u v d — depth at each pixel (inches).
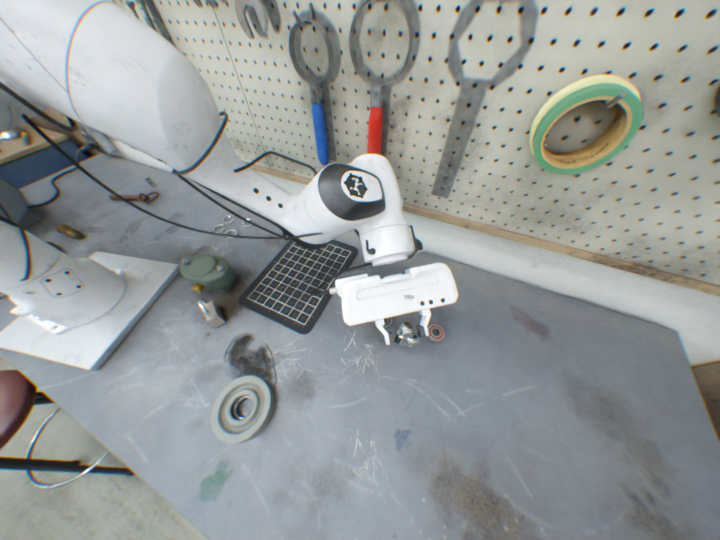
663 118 11.39
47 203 33.08
